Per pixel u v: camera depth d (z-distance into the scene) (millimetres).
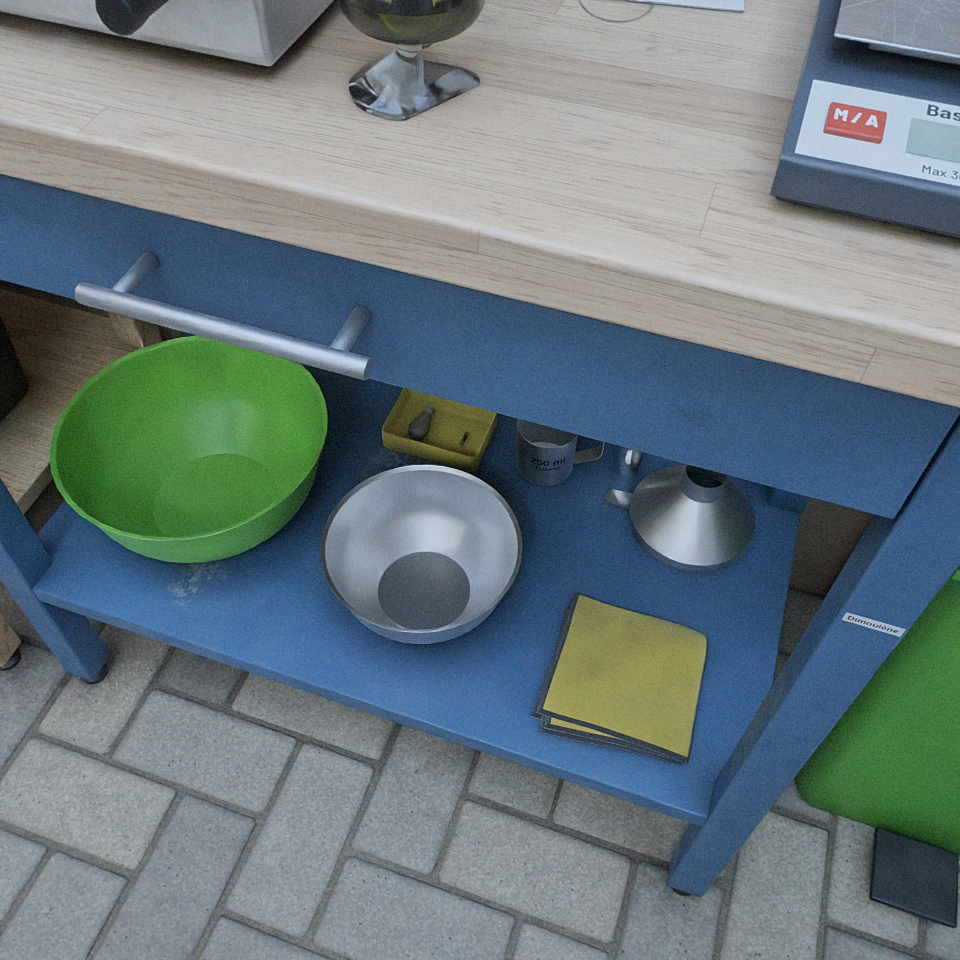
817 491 486
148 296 549
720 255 391
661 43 501
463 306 471
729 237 399
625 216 407
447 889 1043
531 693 926
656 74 481
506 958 1001
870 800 1033
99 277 551
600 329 453
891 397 425
